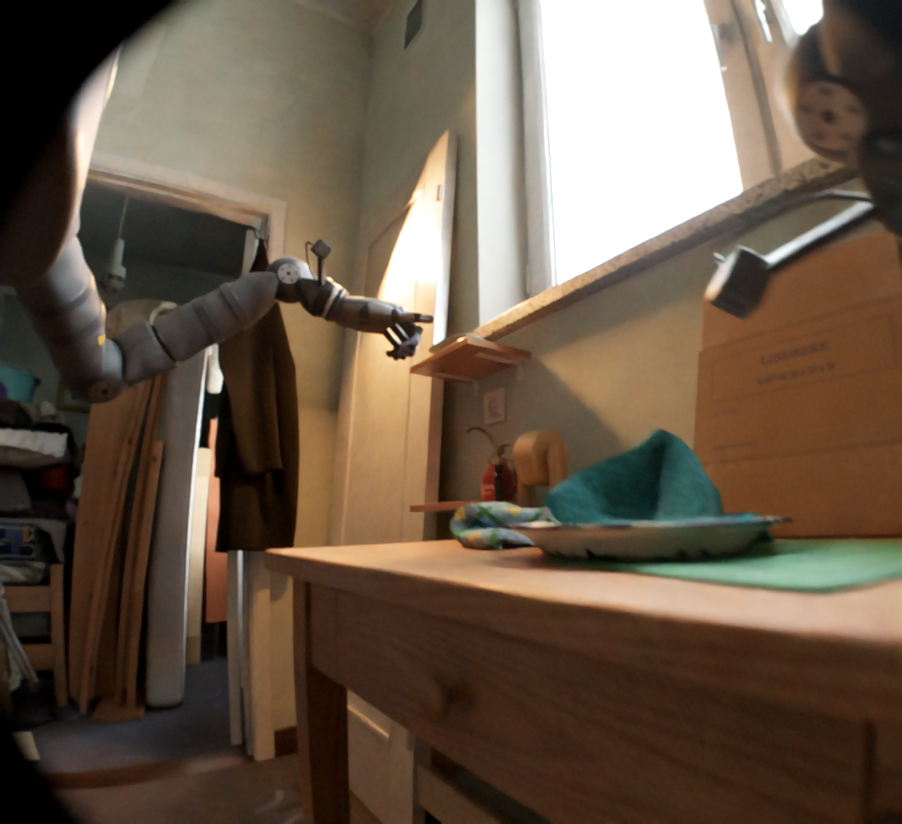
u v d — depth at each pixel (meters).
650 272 0.850
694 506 0.378
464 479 1.268
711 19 0.916
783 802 0.170
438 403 1.254
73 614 1.864
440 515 1.350
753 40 0.845
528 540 0.554
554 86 1.341
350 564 0.411
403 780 1.126
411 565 0.384
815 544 0.424
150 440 2.026
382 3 1.944
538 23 1.394
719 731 0.194
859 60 0.155
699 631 0.165
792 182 0.626
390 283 1.565
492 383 1.195
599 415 0.925
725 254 0.740
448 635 0.354
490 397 1.181
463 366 1.128
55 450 1.819
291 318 1.759
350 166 1.965
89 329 0.550
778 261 0.226
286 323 1.746
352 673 0.489
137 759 1.431
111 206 3.150
